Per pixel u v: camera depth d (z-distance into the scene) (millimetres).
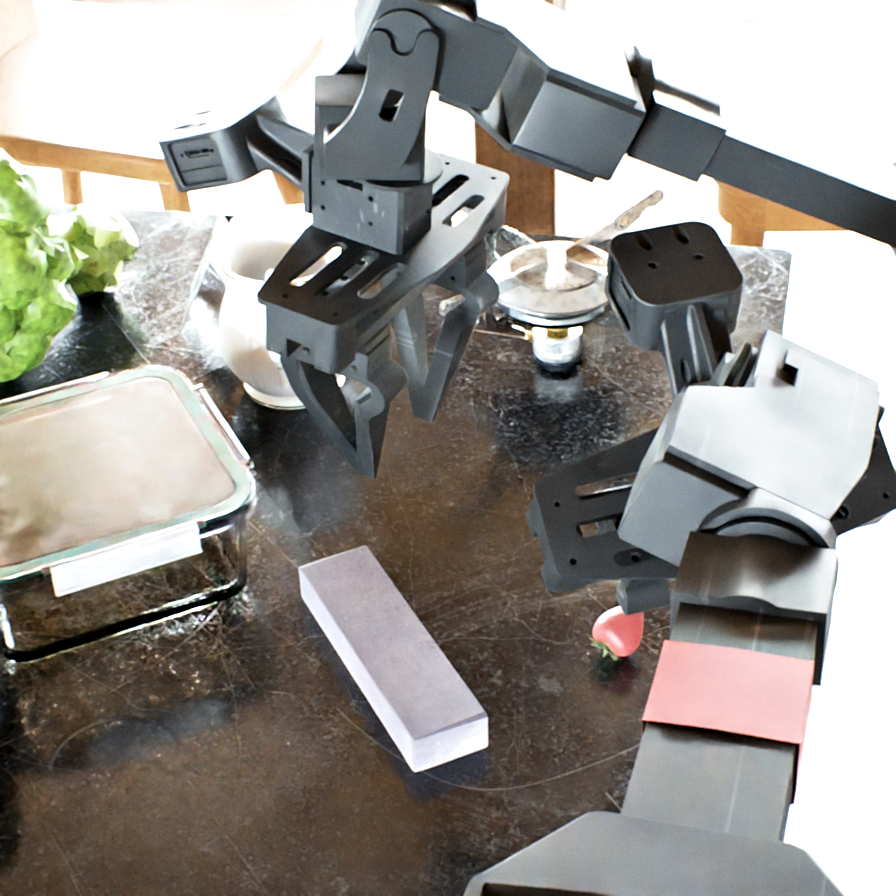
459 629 1021
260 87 2282
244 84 2290
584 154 780
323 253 836
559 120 770
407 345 919
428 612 1033
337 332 794
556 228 2311
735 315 787
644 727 535
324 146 790
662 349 780
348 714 972
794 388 660
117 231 1293
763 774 510
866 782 1096
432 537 1086
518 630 1018
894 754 1113
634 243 795
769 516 596
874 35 2321
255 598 1049
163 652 1016
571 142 776
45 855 904
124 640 1026
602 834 483
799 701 534
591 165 783
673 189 2997
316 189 839
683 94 810
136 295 1317
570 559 770
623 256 789
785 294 1282
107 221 1293
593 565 770
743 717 528
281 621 1032
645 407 1181
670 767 513
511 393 1200
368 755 947
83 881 890
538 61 762
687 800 502
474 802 919
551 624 1021
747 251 1330
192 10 3651
